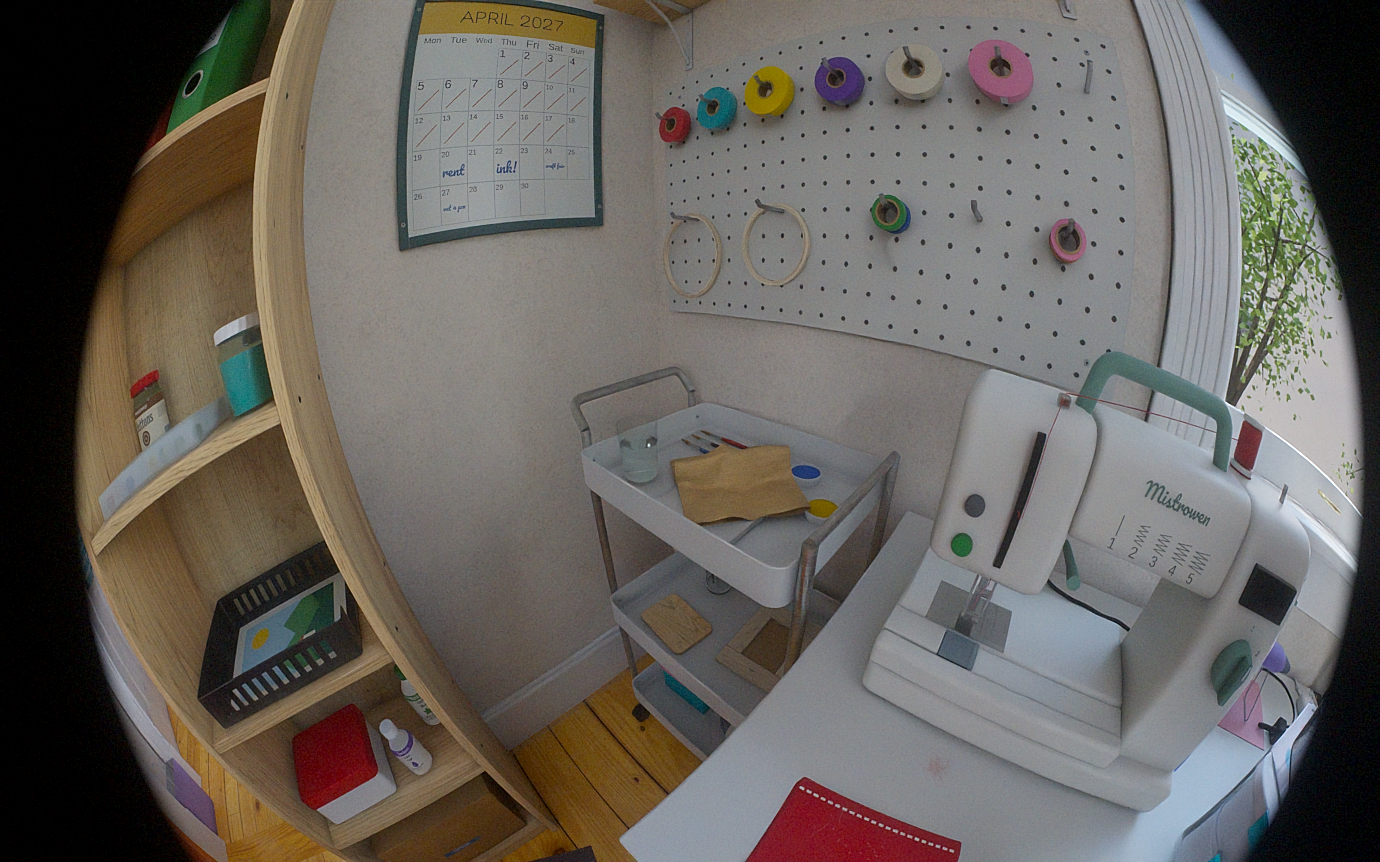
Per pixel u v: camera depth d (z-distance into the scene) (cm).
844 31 37.5
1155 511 14.5
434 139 41.3
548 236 65.6
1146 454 14.9
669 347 93.2
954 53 29.7
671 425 78.7
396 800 38.8
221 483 26.1
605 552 75.6
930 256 46.0
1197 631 11.6
